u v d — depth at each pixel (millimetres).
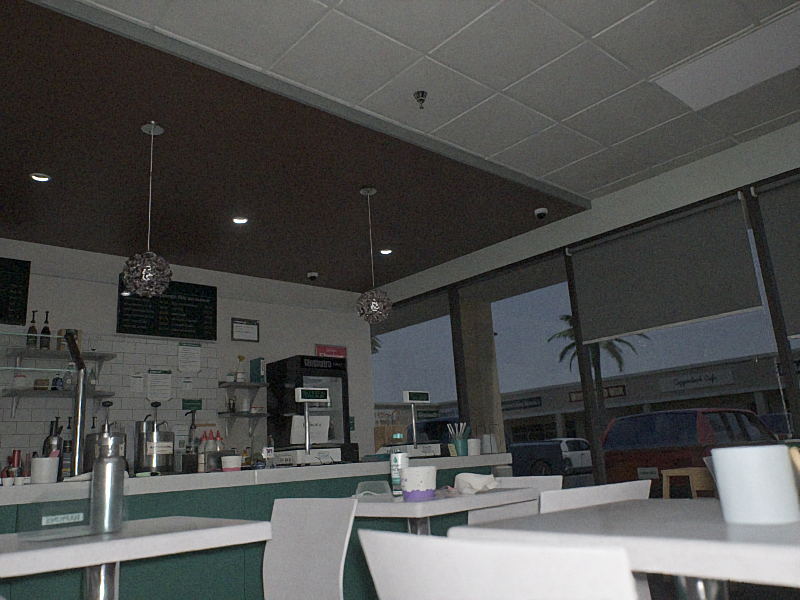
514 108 4014
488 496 1965
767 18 3310
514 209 5503
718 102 4100
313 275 6921
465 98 3866
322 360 6498
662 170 5070
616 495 1661
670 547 789
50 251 5630
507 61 3527
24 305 5339
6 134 3809
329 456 3578
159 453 3294
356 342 7683
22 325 5307
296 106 3712
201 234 5611
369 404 7600
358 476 3683
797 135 4425
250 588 3112
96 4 2910
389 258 6617
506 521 1134
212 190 4748
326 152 4282
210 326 6406
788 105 4194
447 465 4016
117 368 5779
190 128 3875
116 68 3262
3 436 5082
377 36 3249
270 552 1958
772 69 3737
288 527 1951
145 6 2938
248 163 4365
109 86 3408
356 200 5098
